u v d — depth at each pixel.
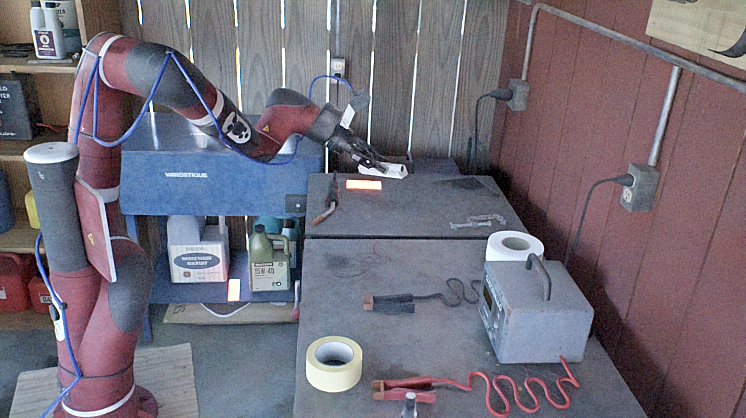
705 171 1.213
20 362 2.372
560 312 1.237
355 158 1.492
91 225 0.986
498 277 1.340
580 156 1.803
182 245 2.483
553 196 2.010
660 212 1.373
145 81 1.084
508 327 1.242
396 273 1.615
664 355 1.351
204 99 1.170
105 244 0.978
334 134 1.504
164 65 1.068
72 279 1.054
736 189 1.122
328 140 1.525
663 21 1.339
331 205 1.924
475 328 1.411
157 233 2.831
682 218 1.289
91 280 1.078
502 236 1.725
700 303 1.225
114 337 1.107
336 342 1.263
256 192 2.248
